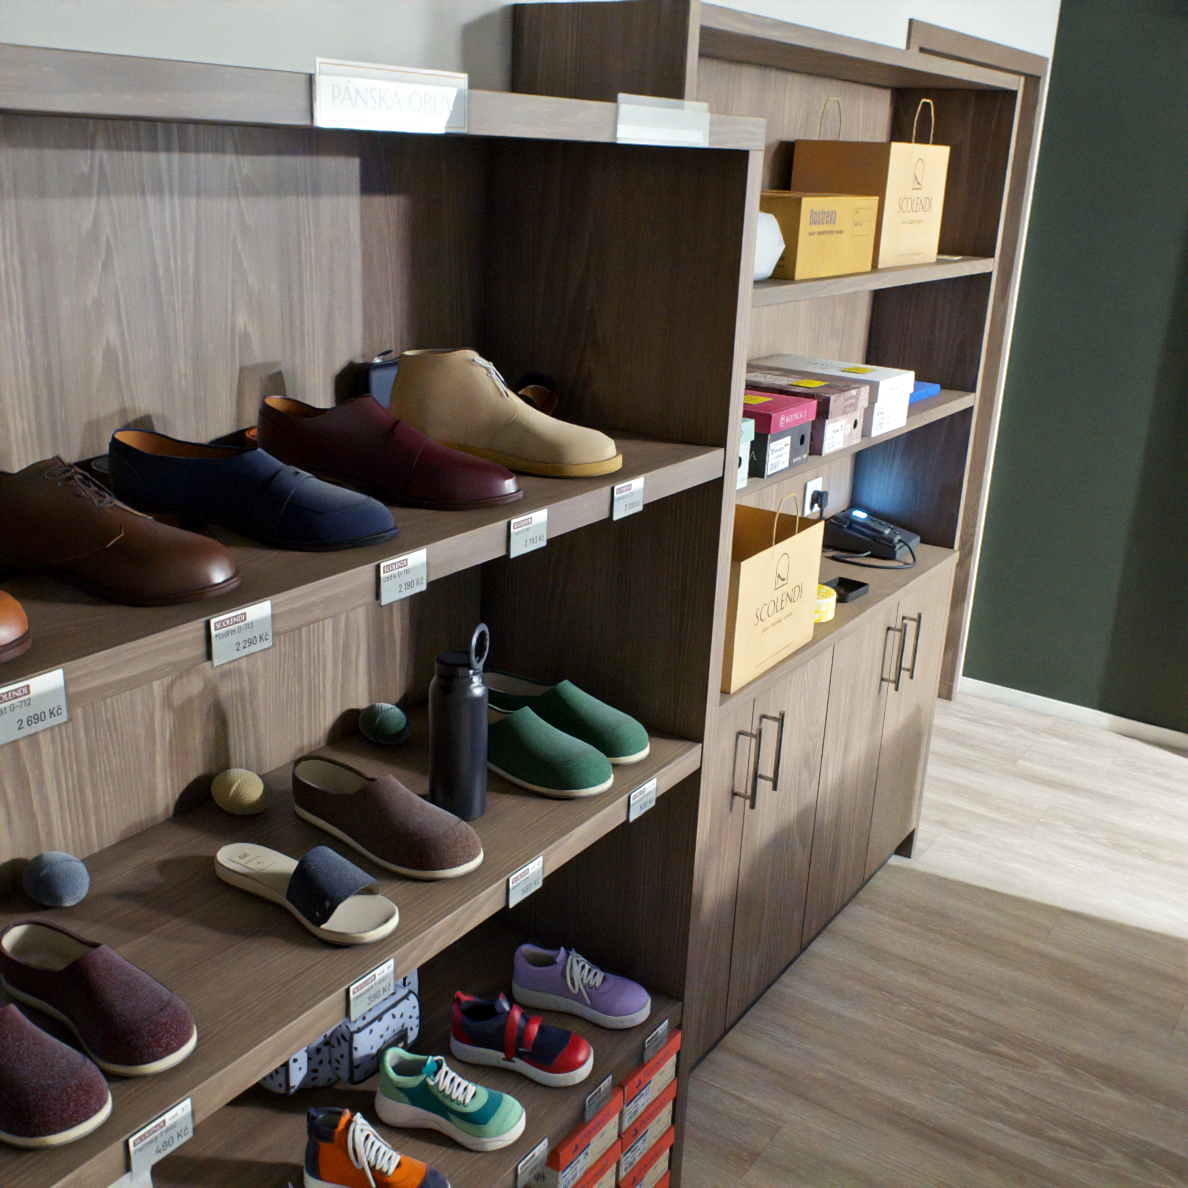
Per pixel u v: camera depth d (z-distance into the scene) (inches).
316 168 64.07
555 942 87.42
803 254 89.51
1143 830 150.11
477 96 47.70
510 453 63.19
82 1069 44.89
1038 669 180.25
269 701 69.47
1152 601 169.35
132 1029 47.16
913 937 127.30
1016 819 151.30
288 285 64.22
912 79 107.59
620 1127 79.19
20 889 58.66
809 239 89.78
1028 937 128.17
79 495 43.80
